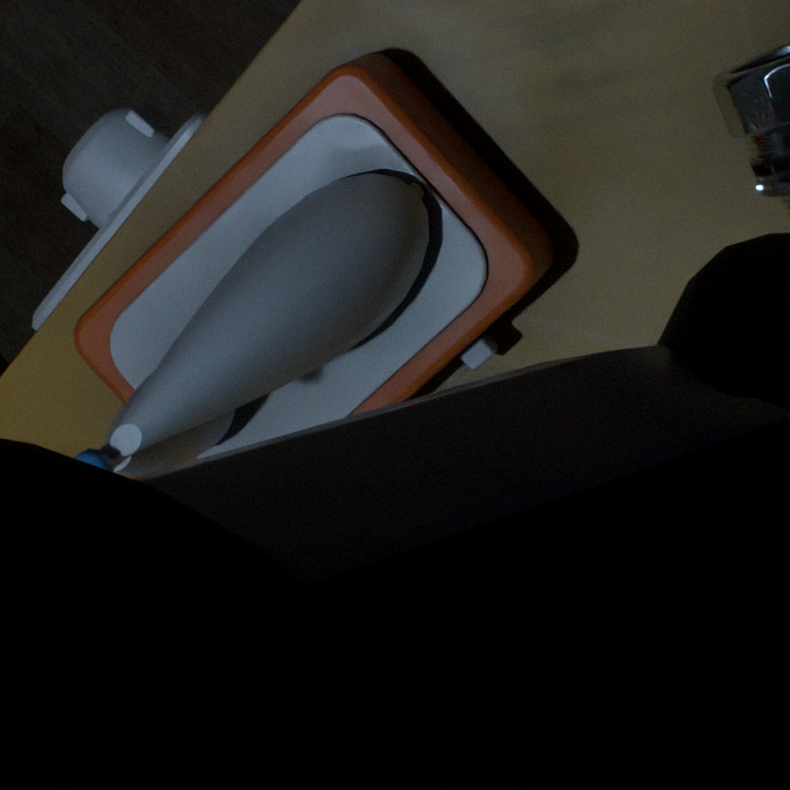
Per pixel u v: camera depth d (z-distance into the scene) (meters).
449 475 0.064
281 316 0.499
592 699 0.058
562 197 0.577
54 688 0.050
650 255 0.575
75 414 0.626
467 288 0.554
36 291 1.777
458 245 0.552
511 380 0.070
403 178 0.551
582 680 0.058
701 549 0.064
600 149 0.572
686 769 0.059
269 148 0.560
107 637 0.053
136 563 0.055
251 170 0.563
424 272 0.556
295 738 0.052
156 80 1.709
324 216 0.522
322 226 0.518
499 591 0.059
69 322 0.619
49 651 0.051
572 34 0.566
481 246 0.552
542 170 0.577
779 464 0.069
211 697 0.052
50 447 0.630
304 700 0.053
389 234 0.526
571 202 0.577
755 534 0.065
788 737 0.062
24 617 0.052
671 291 0.576
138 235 0.608
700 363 0.074
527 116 0.574
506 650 0.057
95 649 0.051
